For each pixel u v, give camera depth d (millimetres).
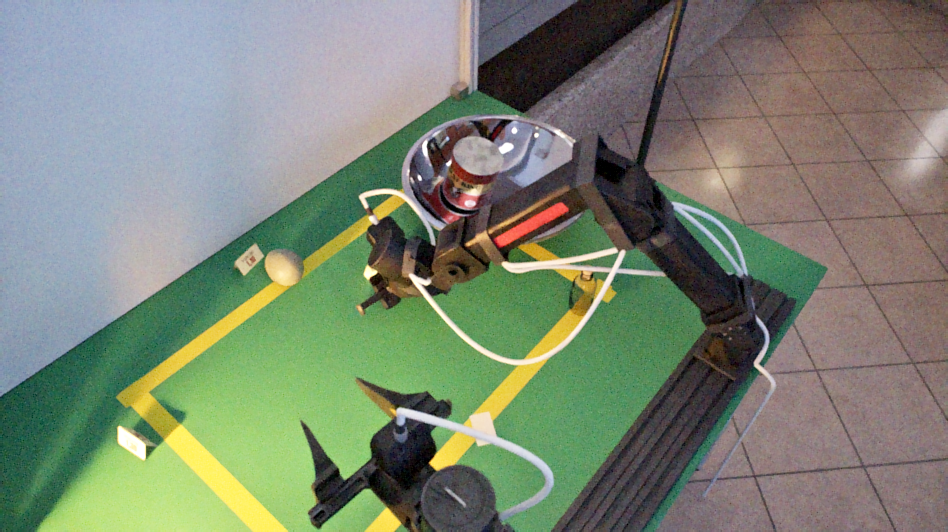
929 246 2395
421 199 1258
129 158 1006
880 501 1789
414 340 1123
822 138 2777
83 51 879
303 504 941
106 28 887
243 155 1173
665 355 1115
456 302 1176
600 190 803
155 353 1095
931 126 2846
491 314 1161
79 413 1023
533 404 1050
